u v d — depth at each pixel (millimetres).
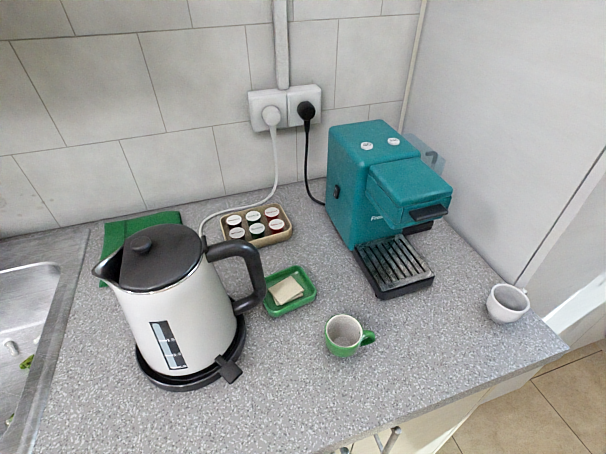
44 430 459
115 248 697
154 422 466
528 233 599
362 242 693
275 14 629
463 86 676
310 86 746
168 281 388
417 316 598
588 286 757
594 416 1281
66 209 755
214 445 445
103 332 573
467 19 630
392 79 815
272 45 678
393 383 507
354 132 646
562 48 480
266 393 496
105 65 606
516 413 1287
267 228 775
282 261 700
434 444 979
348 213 659
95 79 615
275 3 618
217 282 476
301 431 457
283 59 687
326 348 552
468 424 1258
